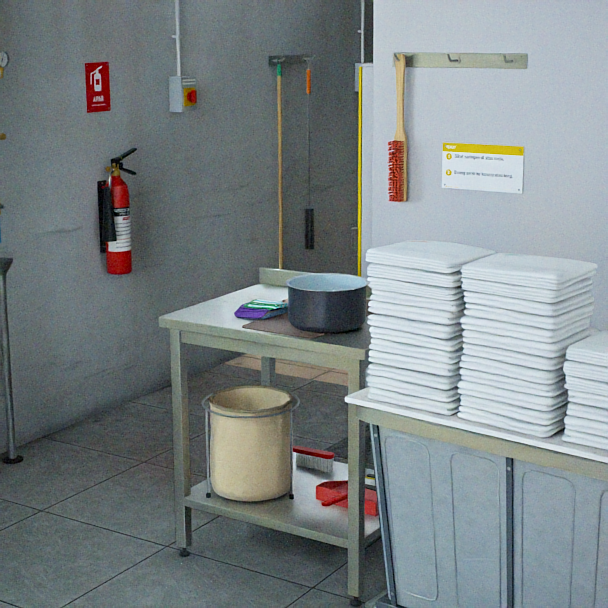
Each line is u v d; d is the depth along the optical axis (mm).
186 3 5864
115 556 4175
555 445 2855
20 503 4638
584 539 2906
